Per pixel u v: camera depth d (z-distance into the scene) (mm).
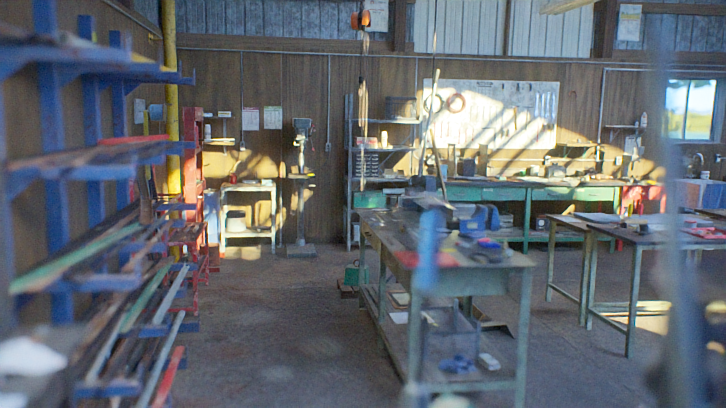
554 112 7814
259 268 6414
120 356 2778
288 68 7250
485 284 3312
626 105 7972
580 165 8004
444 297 4807
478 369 3466
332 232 7635
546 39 7876
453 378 3339
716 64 8073
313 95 7342
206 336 4467
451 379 3326
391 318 4288
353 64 7359
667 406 1264
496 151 7800
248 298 5384
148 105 5284
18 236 2668
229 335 4494
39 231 2904
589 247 4784
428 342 3546
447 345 3799
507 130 7730
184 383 3701
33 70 2843
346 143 7485
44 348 1823
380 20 7476
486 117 7688
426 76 7516
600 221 4976
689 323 1040
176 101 5639
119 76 3574
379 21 7476
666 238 1053
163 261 4354
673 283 1047
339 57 7321
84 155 2656
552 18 7843
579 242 8100
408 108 7542
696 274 1383
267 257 6902
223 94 7183
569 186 7287
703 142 8372
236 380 3752
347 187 7577
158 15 6998
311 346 4312
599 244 8002
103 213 3706
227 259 6774
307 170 7469
